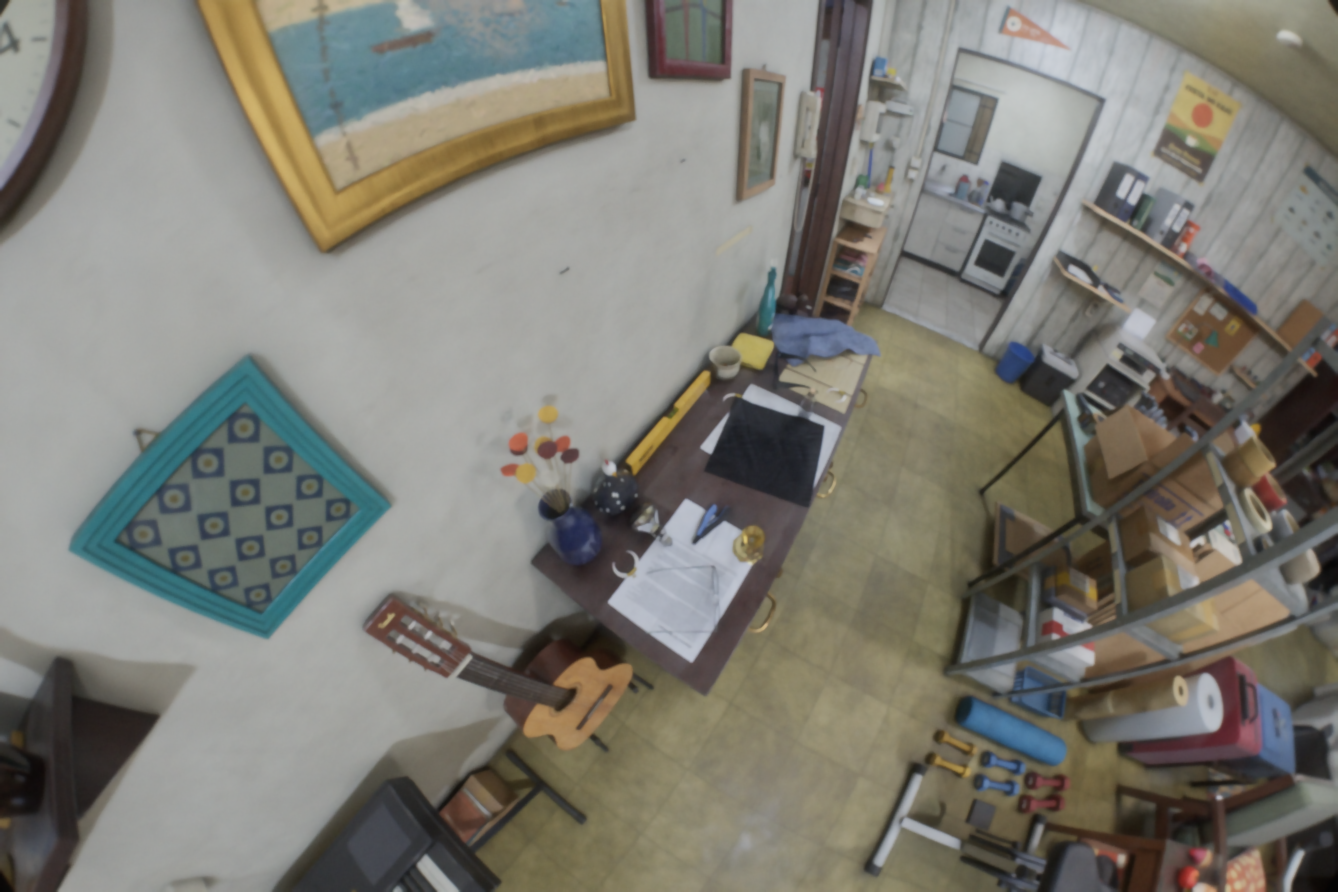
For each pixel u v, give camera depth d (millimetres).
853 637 1291
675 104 489
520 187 370
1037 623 810
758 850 828
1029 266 1777
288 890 276
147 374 125
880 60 1198
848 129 1393
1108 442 734
